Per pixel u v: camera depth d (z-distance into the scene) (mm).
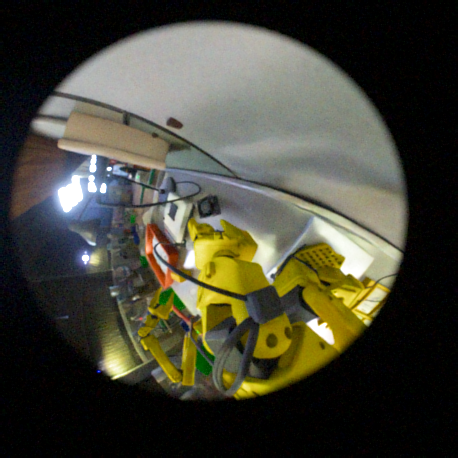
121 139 58
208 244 81
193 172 283
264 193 160
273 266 153
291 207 146
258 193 190
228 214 238
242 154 78
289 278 62
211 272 55
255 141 50
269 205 175
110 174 236
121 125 51
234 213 227
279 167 70
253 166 97
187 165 233
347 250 61
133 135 64
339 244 73
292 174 69
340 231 81
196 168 243
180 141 86
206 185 289
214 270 58
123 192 7426
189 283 344
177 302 1585
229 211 236
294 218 142
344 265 59
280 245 156
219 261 60
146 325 114
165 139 86
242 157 85
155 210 560
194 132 62
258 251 185
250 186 172
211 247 82
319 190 64
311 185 66
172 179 415
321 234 96
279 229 160
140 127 60
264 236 179
